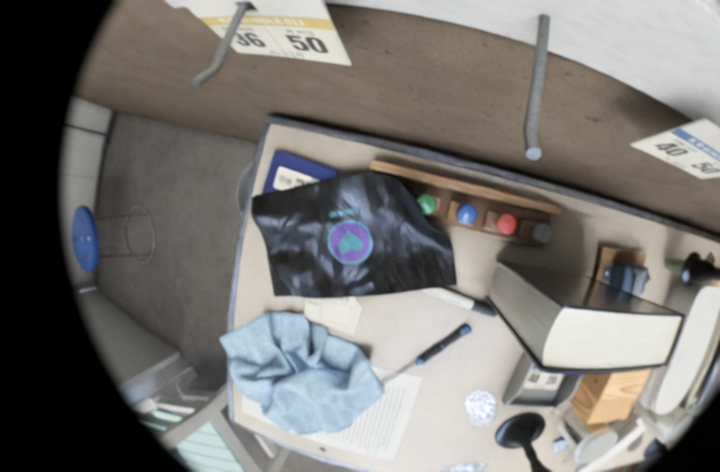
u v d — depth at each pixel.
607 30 0.089
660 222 0.460
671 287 0.450
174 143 1.258
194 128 1.242
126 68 0.310
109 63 0.282
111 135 1.257
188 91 0.432
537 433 0.431
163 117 1.019
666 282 0.454
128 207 1.245
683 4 0.056
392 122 0.393
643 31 0.079
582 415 0.379
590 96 0.177
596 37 0.096
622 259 0.439
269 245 0.455
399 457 0.442
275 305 0.456
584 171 0.373
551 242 0.459
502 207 0.449
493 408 0.446
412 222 0.446
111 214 1.244
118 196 1.248
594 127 0.224
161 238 1.238
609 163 0.303
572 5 0.084
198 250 1.235
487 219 0.433
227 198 1.245
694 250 0.456
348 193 0.441
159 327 1.216
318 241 0.451
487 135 0.344
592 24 0.090
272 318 0.447
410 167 0.464
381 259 0.452
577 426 0.388
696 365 0.358
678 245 0.457
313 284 0.444
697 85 0.089
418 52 0.189
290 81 0.303
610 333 0.223
